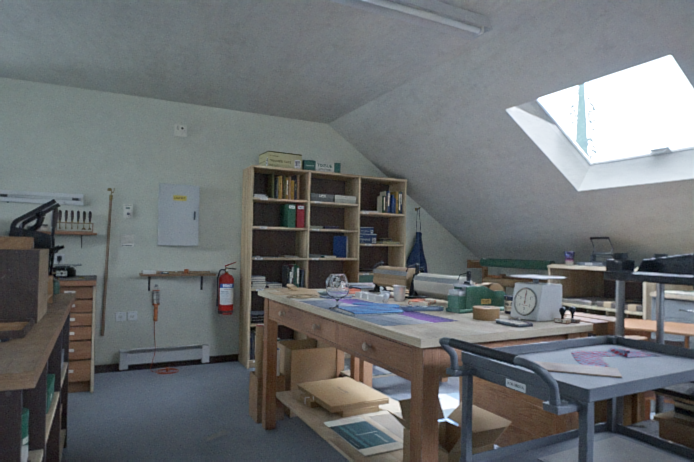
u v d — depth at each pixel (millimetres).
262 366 3308
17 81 4050
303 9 2792
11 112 4028
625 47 2670
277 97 4458
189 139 4696
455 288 2270
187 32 3118
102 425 3064
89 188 4292
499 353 1188
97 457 2600
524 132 3742
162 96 4481
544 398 1226
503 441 2438
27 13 2876
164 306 4569
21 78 4030
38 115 4118
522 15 2808
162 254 4568
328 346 3558
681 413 1902
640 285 4399
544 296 1986
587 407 1117
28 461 1418
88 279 3793
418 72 3760
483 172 4538
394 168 5446
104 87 4242
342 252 5238
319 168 4973
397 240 5536
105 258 4344
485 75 3442
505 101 3560
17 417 1050
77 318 3695
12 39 3250
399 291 2641
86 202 4280
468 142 4255
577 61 2922
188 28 3060
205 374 4347
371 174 5632
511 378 1327
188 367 4583
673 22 2409
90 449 2699
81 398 3588
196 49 3389
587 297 4474
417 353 1620
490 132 3968
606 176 3849
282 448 2779
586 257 4854
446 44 3233
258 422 3165
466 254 6270
